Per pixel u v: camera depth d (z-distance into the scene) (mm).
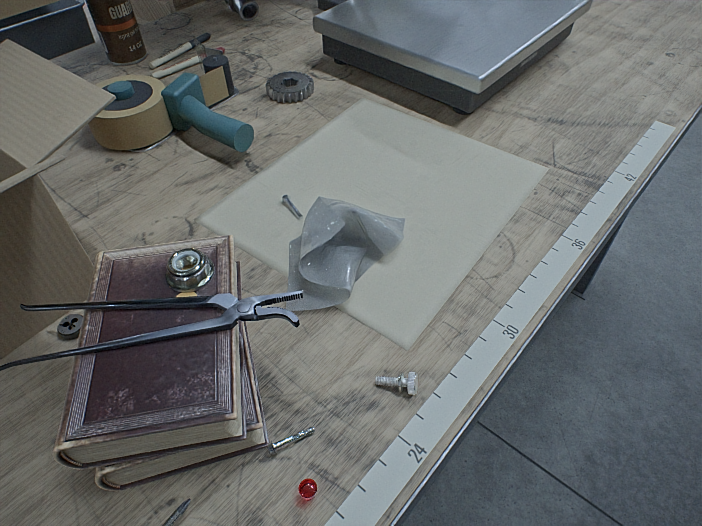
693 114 729
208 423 338
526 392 1408
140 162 662
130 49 826
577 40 887
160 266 431
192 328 380
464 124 713
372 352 463
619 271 1704
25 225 422
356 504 375
